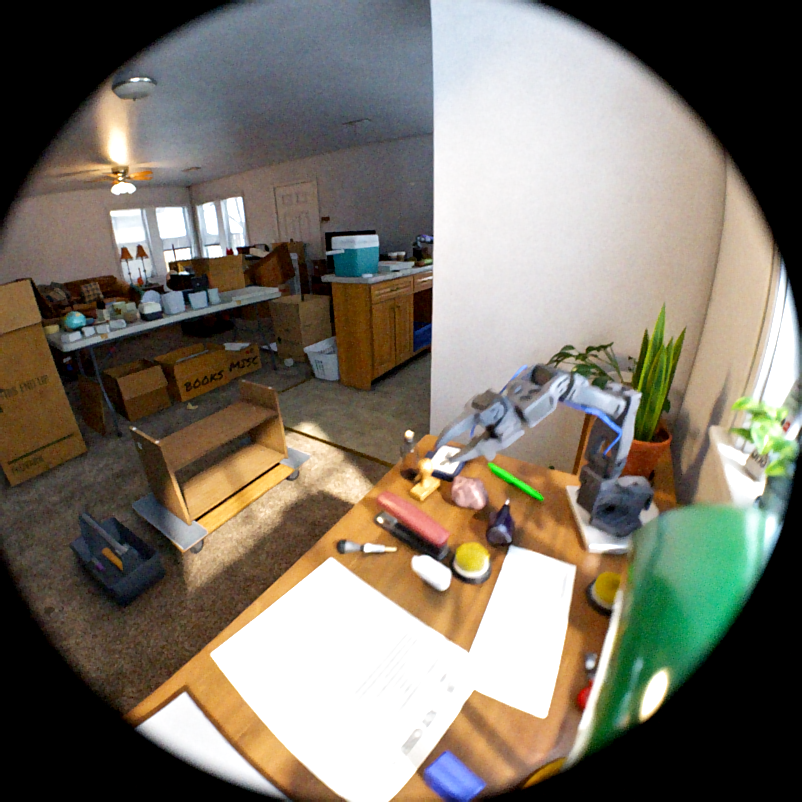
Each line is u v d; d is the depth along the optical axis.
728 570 0.148
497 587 0.515
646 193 0.931
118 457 2.207
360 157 5.090
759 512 0.178
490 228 1.214
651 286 1.013
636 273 1.023
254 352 3.523
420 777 0.306
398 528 0.625
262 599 0.511
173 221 7.346
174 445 1.524
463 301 1.363
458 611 0.486
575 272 1.119
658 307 1.022
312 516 1.718
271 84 2.636
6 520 1.616
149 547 1.386
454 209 1.255
